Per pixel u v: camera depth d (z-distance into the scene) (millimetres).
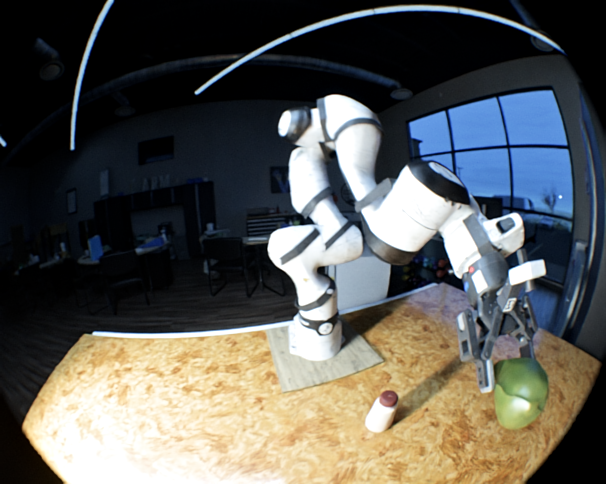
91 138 3537
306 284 517
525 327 125
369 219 337
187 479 165
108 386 335
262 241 2707
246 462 239
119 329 1711
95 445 125
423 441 231
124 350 519
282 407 396
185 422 315
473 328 156
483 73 1838
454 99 2898
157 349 569
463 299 764
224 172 5012
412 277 2632
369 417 316
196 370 504
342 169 407
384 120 5521
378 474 188
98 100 3248
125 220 4215
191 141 4596
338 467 225
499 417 61
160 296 2685
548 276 1529
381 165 6123
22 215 2442
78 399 223
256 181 5277
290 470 226
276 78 4753
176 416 326
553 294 1266
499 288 161
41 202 3107
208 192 4585
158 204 4420
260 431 324
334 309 549
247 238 2973
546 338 283
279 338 669
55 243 3641
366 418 333
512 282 131
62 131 2923
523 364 78
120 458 137
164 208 4758
